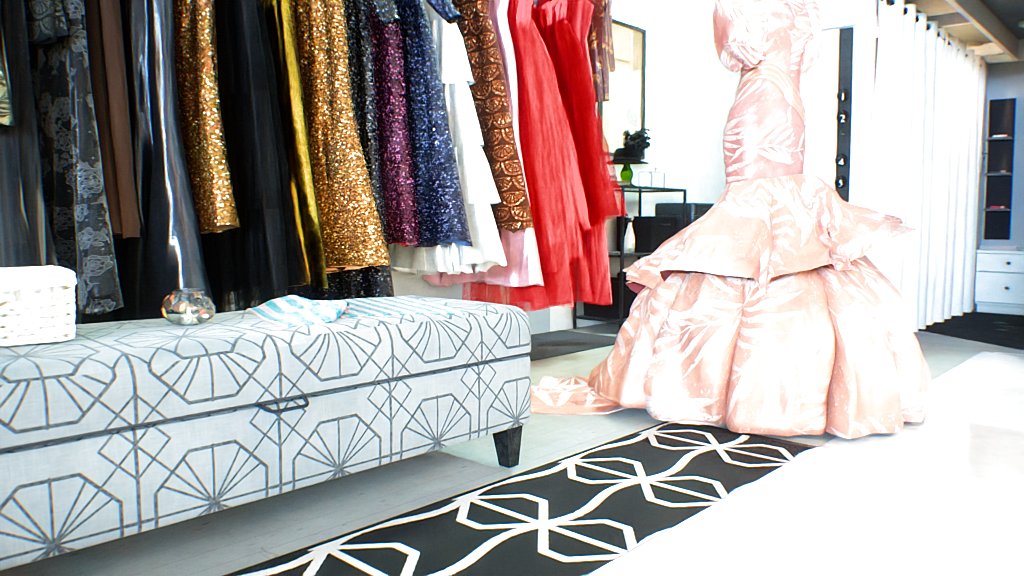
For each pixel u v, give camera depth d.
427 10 3.731
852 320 2.618
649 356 2.887
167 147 2.670
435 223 3.525
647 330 2.911
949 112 5.392
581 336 4.920
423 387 1.993
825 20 4.444
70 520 1.376
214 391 1.561
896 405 2.577
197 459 1.551
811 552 1.706
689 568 1.632
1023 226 6.374
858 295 2.657
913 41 4.686
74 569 1.601
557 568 1.629
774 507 1.981
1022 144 6.340
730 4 2.871
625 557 1.676
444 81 3.675
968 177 5.928
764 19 2.839
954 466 2.300
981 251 6.259
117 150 2.593
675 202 6.237
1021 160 6.353
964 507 1.964
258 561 1.660
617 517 1.912
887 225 2.747
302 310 1.921
